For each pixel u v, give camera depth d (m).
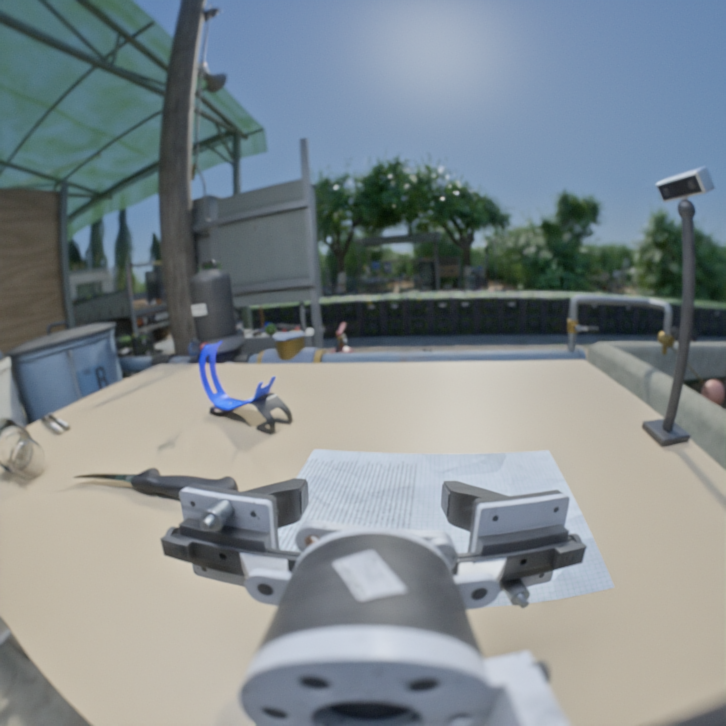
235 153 3.001
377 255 17.817
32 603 0.110
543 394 0.503
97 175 3.008
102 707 0.066
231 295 1.146
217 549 0.104
